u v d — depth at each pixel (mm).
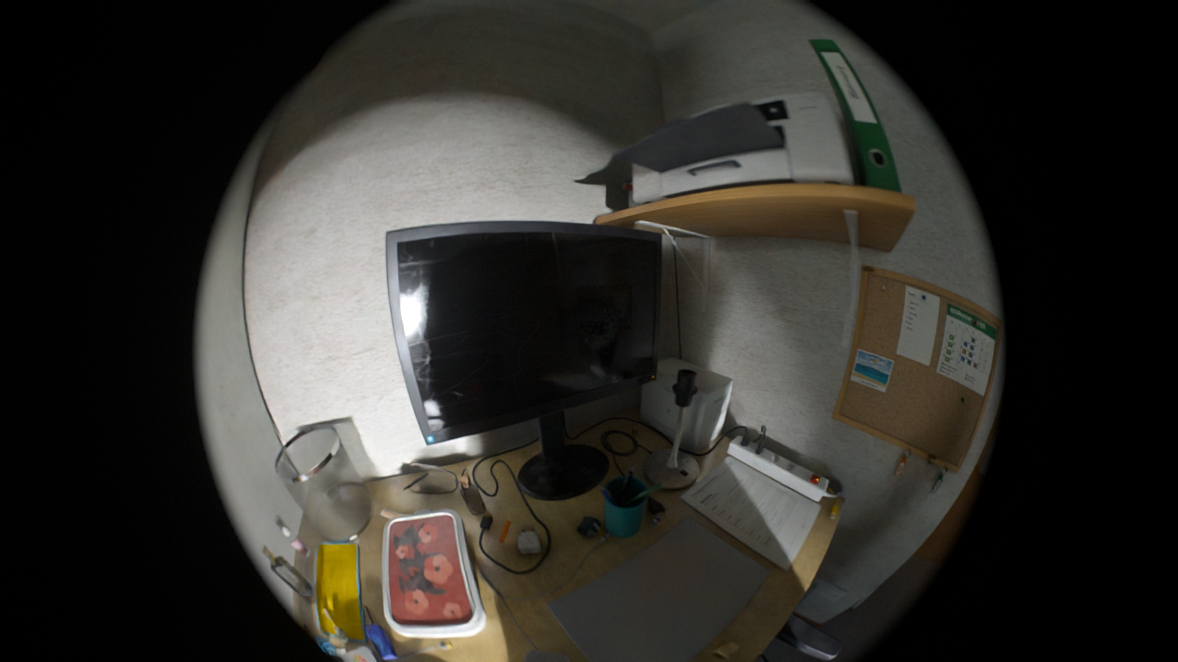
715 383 613
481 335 390
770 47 196
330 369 345
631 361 590
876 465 305
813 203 212
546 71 396
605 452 646
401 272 290
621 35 419
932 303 164
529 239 391
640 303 561
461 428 402
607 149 582
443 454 554
